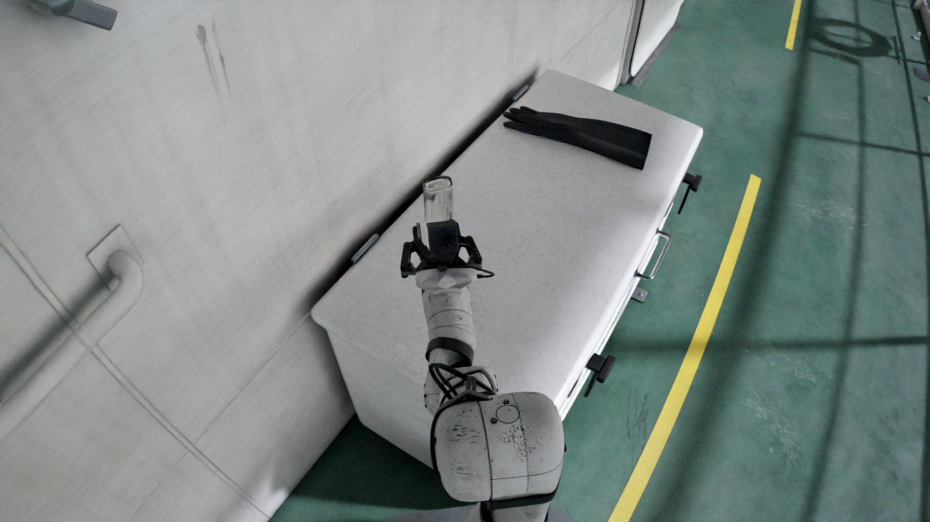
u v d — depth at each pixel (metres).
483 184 1.261
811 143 2.424
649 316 1.764
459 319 0.827
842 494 1.338
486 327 1.019
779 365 1.640
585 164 1.316
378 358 0.987
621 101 1.495
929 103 2.849
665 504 1.364
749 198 2.140
